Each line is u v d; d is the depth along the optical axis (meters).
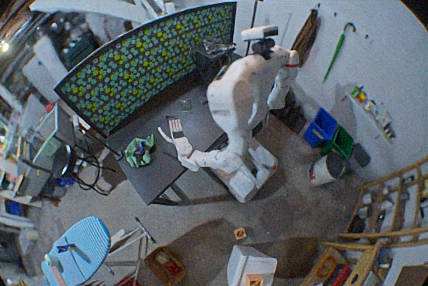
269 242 1.326
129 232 1.333
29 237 0.726
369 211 1.084
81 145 1.601
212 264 1.233
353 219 1.209
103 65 0.646
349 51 0.858
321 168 1.377
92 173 1.598
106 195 1.475
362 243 0.926
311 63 1.350
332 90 1.350
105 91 0.780
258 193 1.561
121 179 1.591
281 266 1.191
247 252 0.981
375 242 0.745
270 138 1.850
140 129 1.036
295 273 1.130
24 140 0.687
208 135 1.018
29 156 0.711
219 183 1.608
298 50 1.237
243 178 1.254
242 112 0.446
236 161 0.587
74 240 0.535
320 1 0.691
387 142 0.831
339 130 1.553
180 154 0.794
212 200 1.529
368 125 1.138
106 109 0.877
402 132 0.690
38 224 1.079
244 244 1.327
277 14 1.174
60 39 1.944
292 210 1.467
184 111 1.103
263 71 0.476
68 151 0.922
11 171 0.558
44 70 1.494
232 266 0.998
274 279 1.124
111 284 0.989
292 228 1.378
